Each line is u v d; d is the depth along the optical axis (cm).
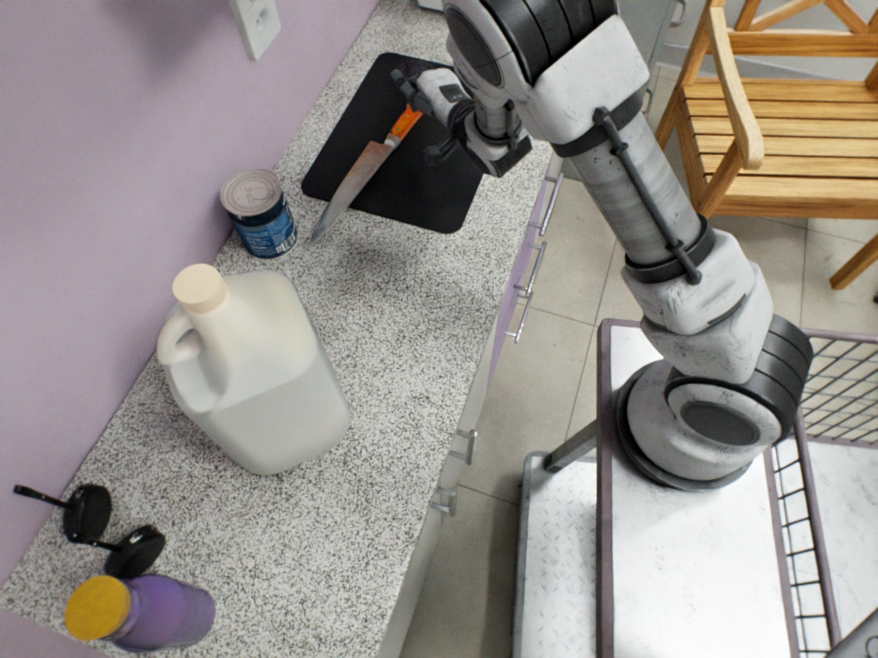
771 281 190.0
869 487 107.6
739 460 63.8
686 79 174.3
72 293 67.8
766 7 210.5
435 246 93.6
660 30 155.8
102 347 75.0
